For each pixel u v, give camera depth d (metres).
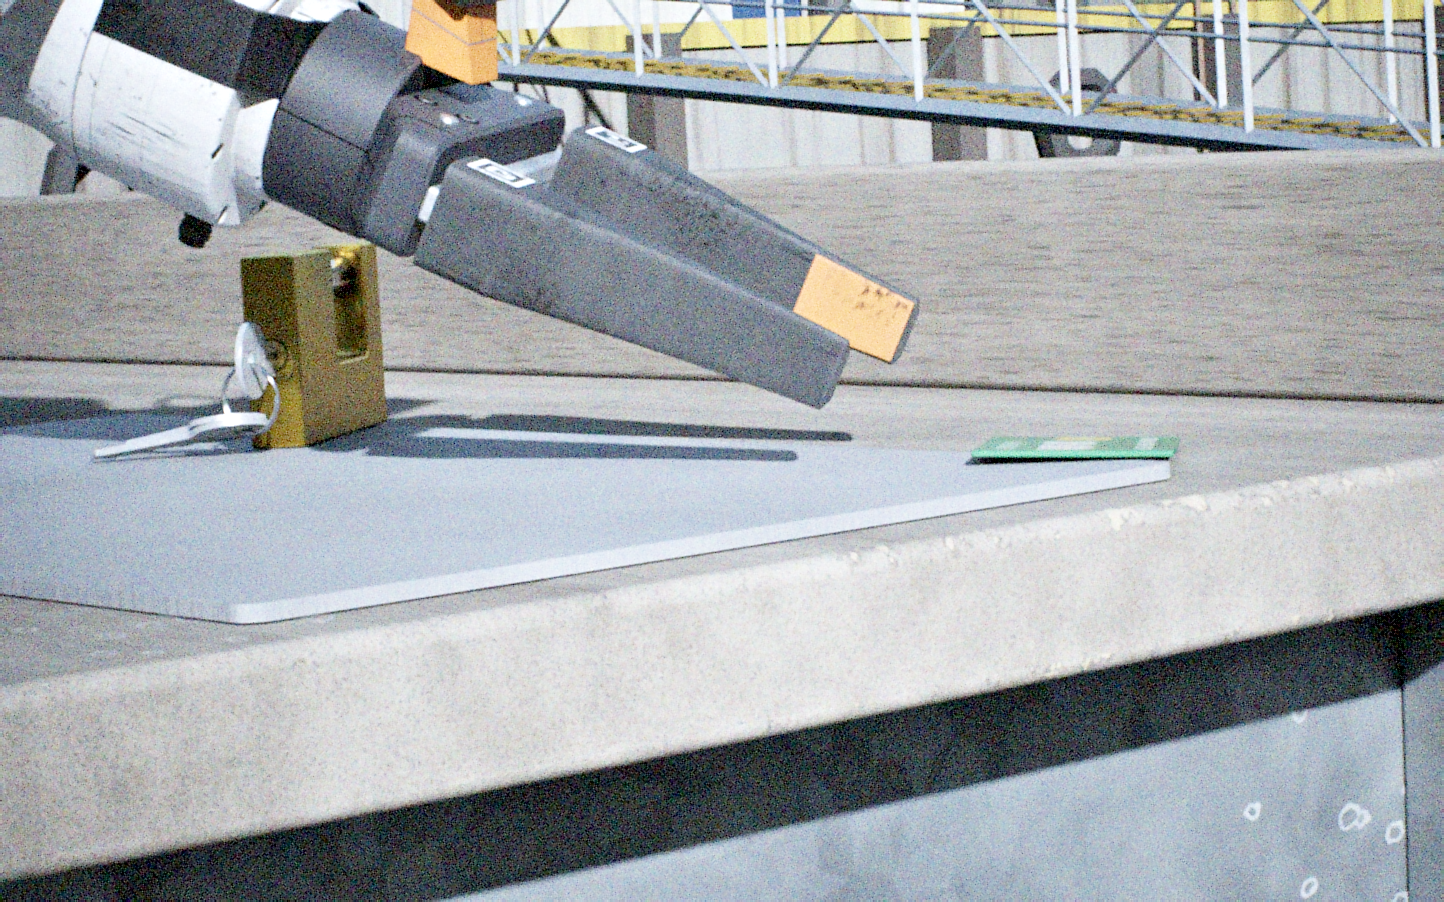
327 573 0.868
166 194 1.098
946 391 1.341
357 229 1.096
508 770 0.827
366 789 0.803
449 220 1.032
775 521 0.923
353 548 0.916
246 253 1.685
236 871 0.871
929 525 0.936
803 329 1.032
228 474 1.129
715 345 1.036
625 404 1.365
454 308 1.570
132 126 1.081
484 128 1.074
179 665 0.774
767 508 0.953
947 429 1.193
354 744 0.800
